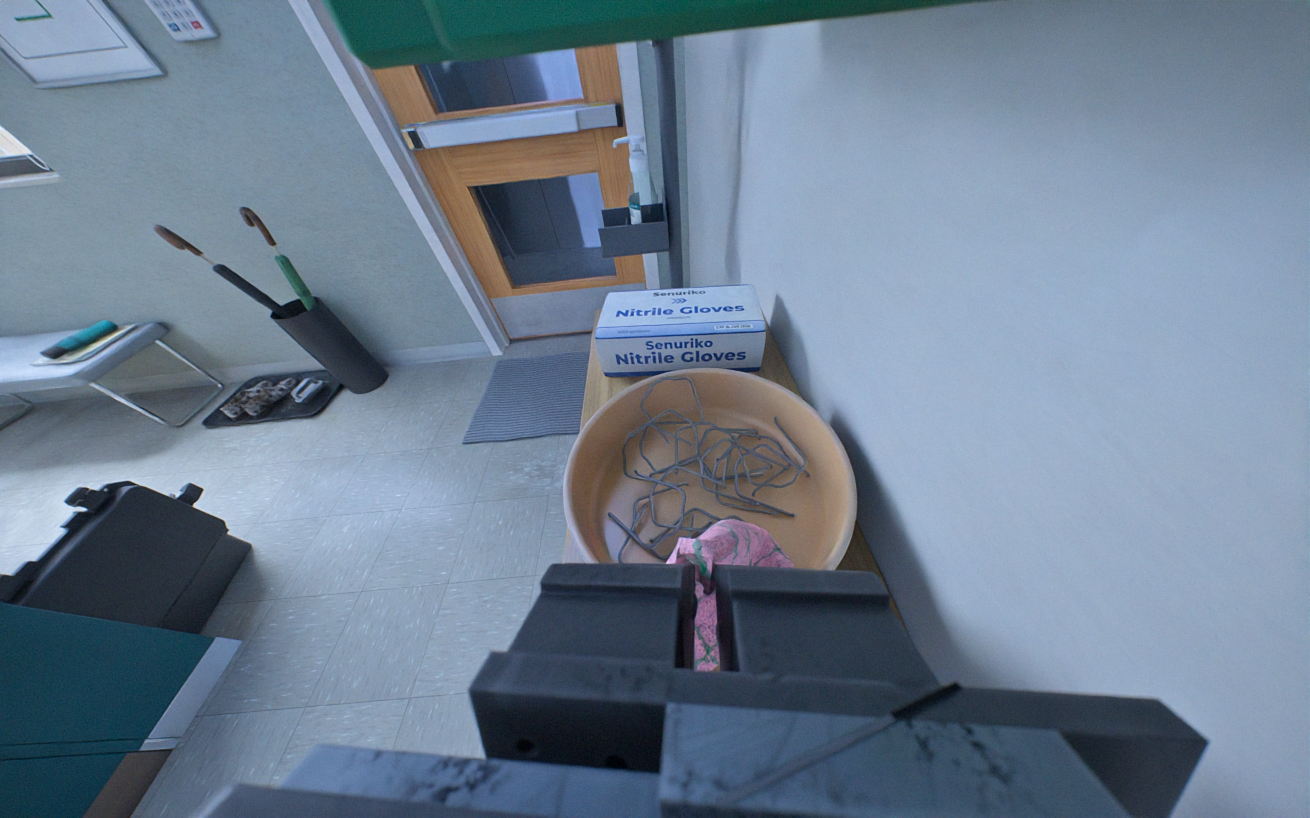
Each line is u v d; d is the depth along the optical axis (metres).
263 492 1.504
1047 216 0.144
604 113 1.326
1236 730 0.107
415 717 0.955
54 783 0.772
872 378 0.279
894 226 0.236
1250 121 0.094
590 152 1.441
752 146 0.530
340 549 1.301
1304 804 0.096
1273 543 0.097
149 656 0.924
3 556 1.394
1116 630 0.135
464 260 1.698
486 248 1.700
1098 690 0.143
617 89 1.302
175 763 0.930
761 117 0.477
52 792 0.769
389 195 1.411
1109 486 0.133
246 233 1.481
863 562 0.297
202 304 1.702
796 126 0.372
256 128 1.234
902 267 0.232
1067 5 0.131
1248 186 0.095
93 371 1.522
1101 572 0.138
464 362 2.010
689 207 1.472
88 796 0.813
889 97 0.229
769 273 0.509
